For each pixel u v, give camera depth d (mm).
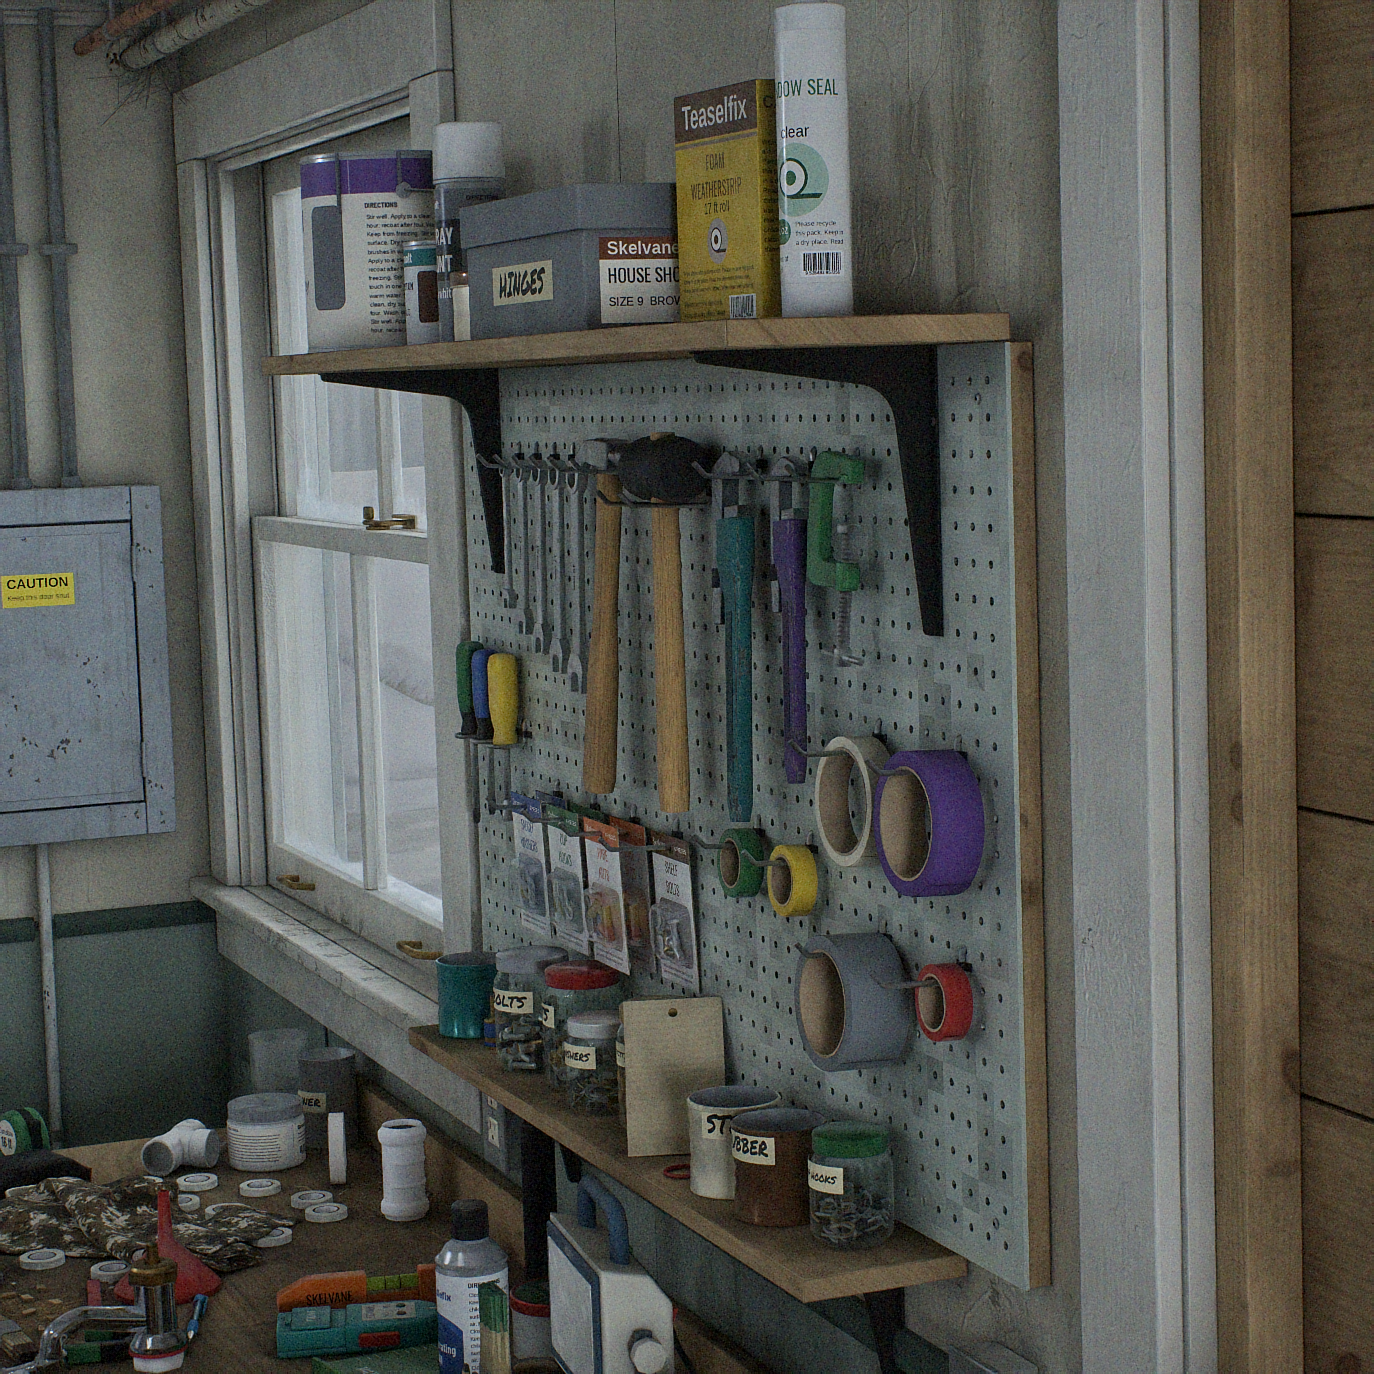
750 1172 2244
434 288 2708
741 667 2332
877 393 2150
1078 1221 2004
